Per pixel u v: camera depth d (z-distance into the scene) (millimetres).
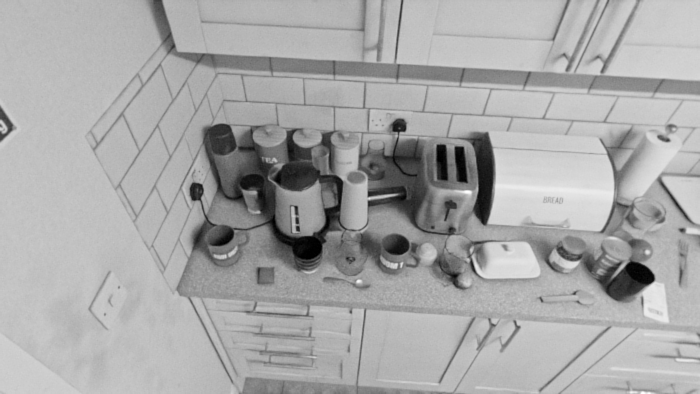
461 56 891
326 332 1344
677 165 1470
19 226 585
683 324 1081
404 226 1291
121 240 842
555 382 1520
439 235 1269
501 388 1616
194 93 1148
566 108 1329
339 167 1411
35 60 595
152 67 915
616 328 1195
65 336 694
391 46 884
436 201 1167
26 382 598
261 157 1395
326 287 1131
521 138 1322
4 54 543
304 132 1355
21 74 572
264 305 1248
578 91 1282
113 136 788
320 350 1447
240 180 1255
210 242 1156
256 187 1312
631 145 1419
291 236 1209
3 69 543
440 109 1362
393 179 1439
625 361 1370
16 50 561
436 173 1184
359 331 1317
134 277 902
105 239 788
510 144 1298
